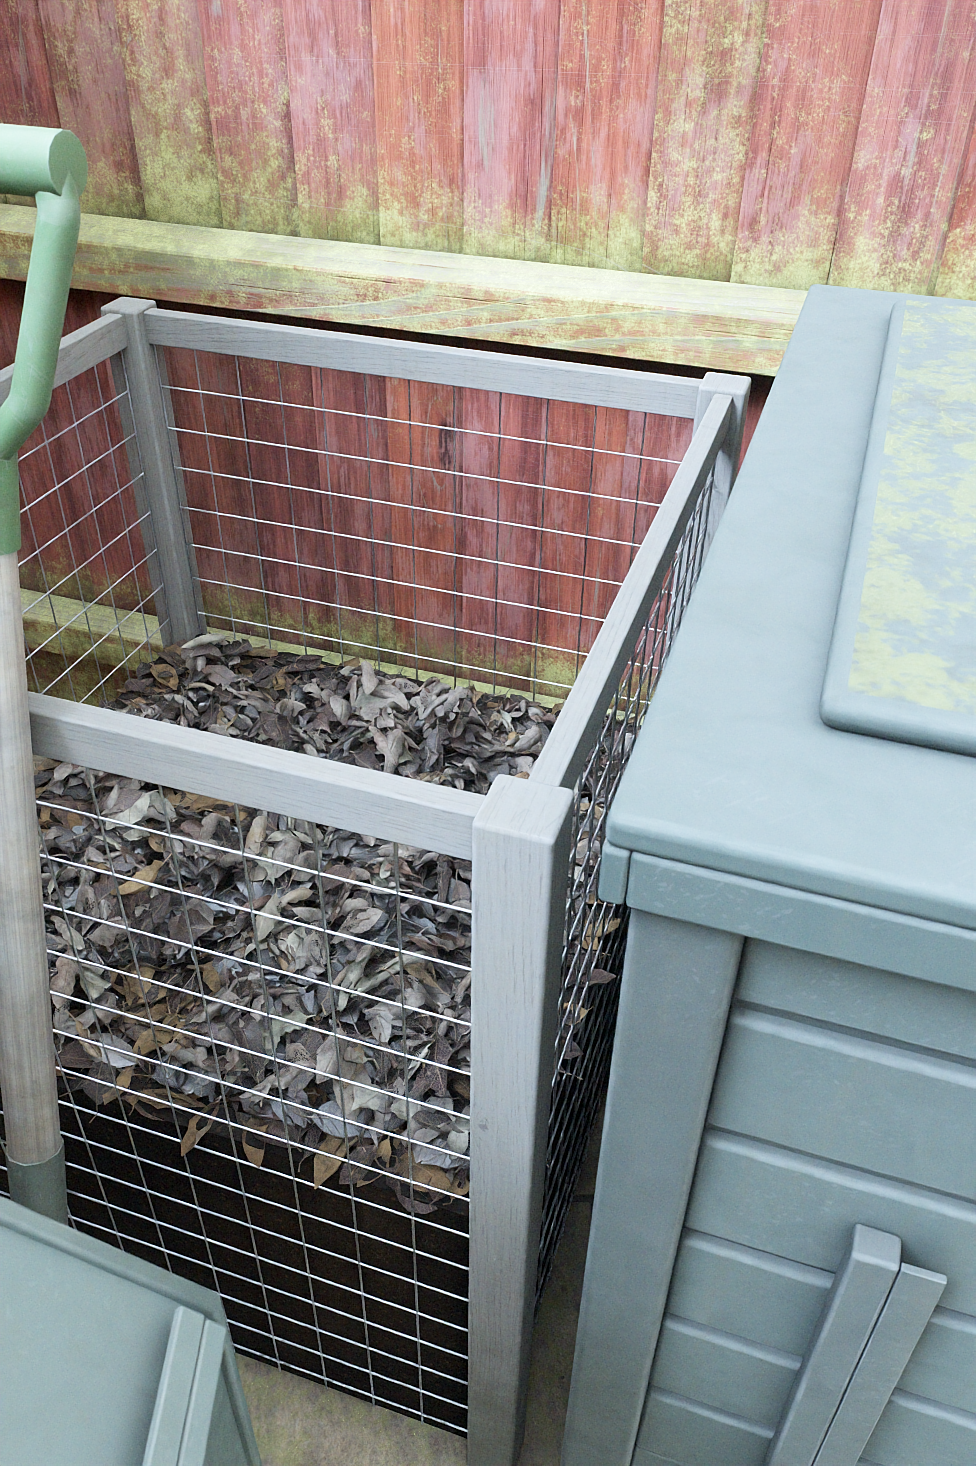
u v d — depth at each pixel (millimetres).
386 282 1279
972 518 626
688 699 516
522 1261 841
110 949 1051
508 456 1413
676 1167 594
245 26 1221
